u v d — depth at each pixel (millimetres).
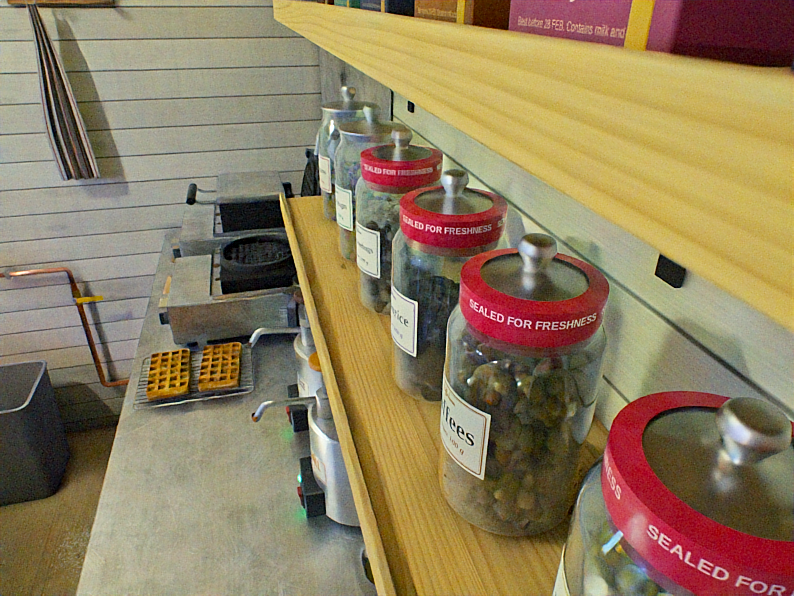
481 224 467
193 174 2072
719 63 92
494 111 167
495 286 359
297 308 1200
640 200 109
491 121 170
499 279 367
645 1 185
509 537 419
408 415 539
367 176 636
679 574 203
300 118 2078
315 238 922
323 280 789
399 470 477
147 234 2132
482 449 385
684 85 95
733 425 209
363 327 679
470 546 412
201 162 2060
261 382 1323
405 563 400
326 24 441
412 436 514
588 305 339
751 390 364
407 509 441
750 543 192
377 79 302
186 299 1400
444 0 360
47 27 1751
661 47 180
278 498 1021
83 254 2105
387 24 269
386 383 583
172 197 2092
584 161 125
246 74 1961
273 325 1468
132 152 1983
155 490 1036
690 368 414
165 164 2031
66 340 2246
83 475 2233
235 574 888
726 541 193
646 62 103
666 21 177
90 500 2124
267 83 1992
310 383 1087
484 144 178
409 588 383
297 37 1948
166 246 2020
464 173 486
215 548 929
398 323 534
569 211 548
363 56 328
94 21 1775
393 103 1129
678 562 202
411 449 499
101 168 1981
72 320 2214
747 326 361
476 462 394
